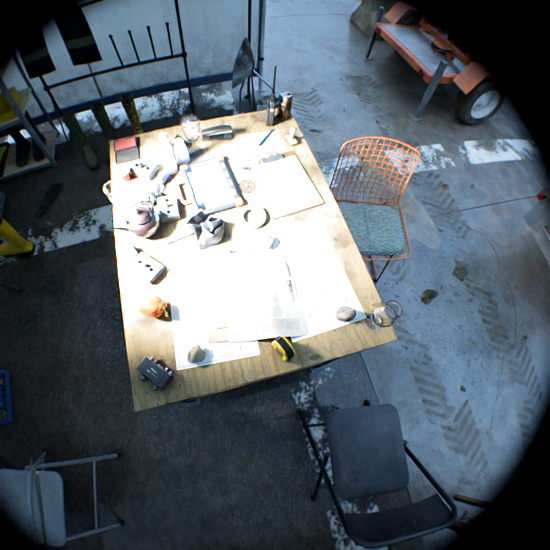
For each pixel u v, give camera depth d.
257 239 1.105
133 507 1.471
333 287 1.029
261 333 0.948
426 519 0.889
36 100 2.199
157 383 0.863
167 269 1.059
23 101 1.987
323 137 2.497
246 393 1.707
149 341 0.960
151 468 1.552
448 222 2.162
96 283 1.978
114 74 2.296
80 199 2.257
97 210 2.212
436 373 1.734
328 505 1.475
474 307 1.896
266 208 1.160
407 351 1.790
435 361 1.763
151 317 0.992
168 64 2.354
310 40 3.169
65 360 1.778
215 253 1.083
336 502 1.001
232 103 2.678
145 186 1.174
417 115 2.599
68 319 1.880
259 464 1.562
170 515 1.460
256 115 1.372
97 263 2.036
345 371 1.750
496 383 1.696
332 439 1.215
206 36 2.209
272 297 0.987
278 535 1.421
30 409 1.659
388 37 2.531
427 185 2.302
